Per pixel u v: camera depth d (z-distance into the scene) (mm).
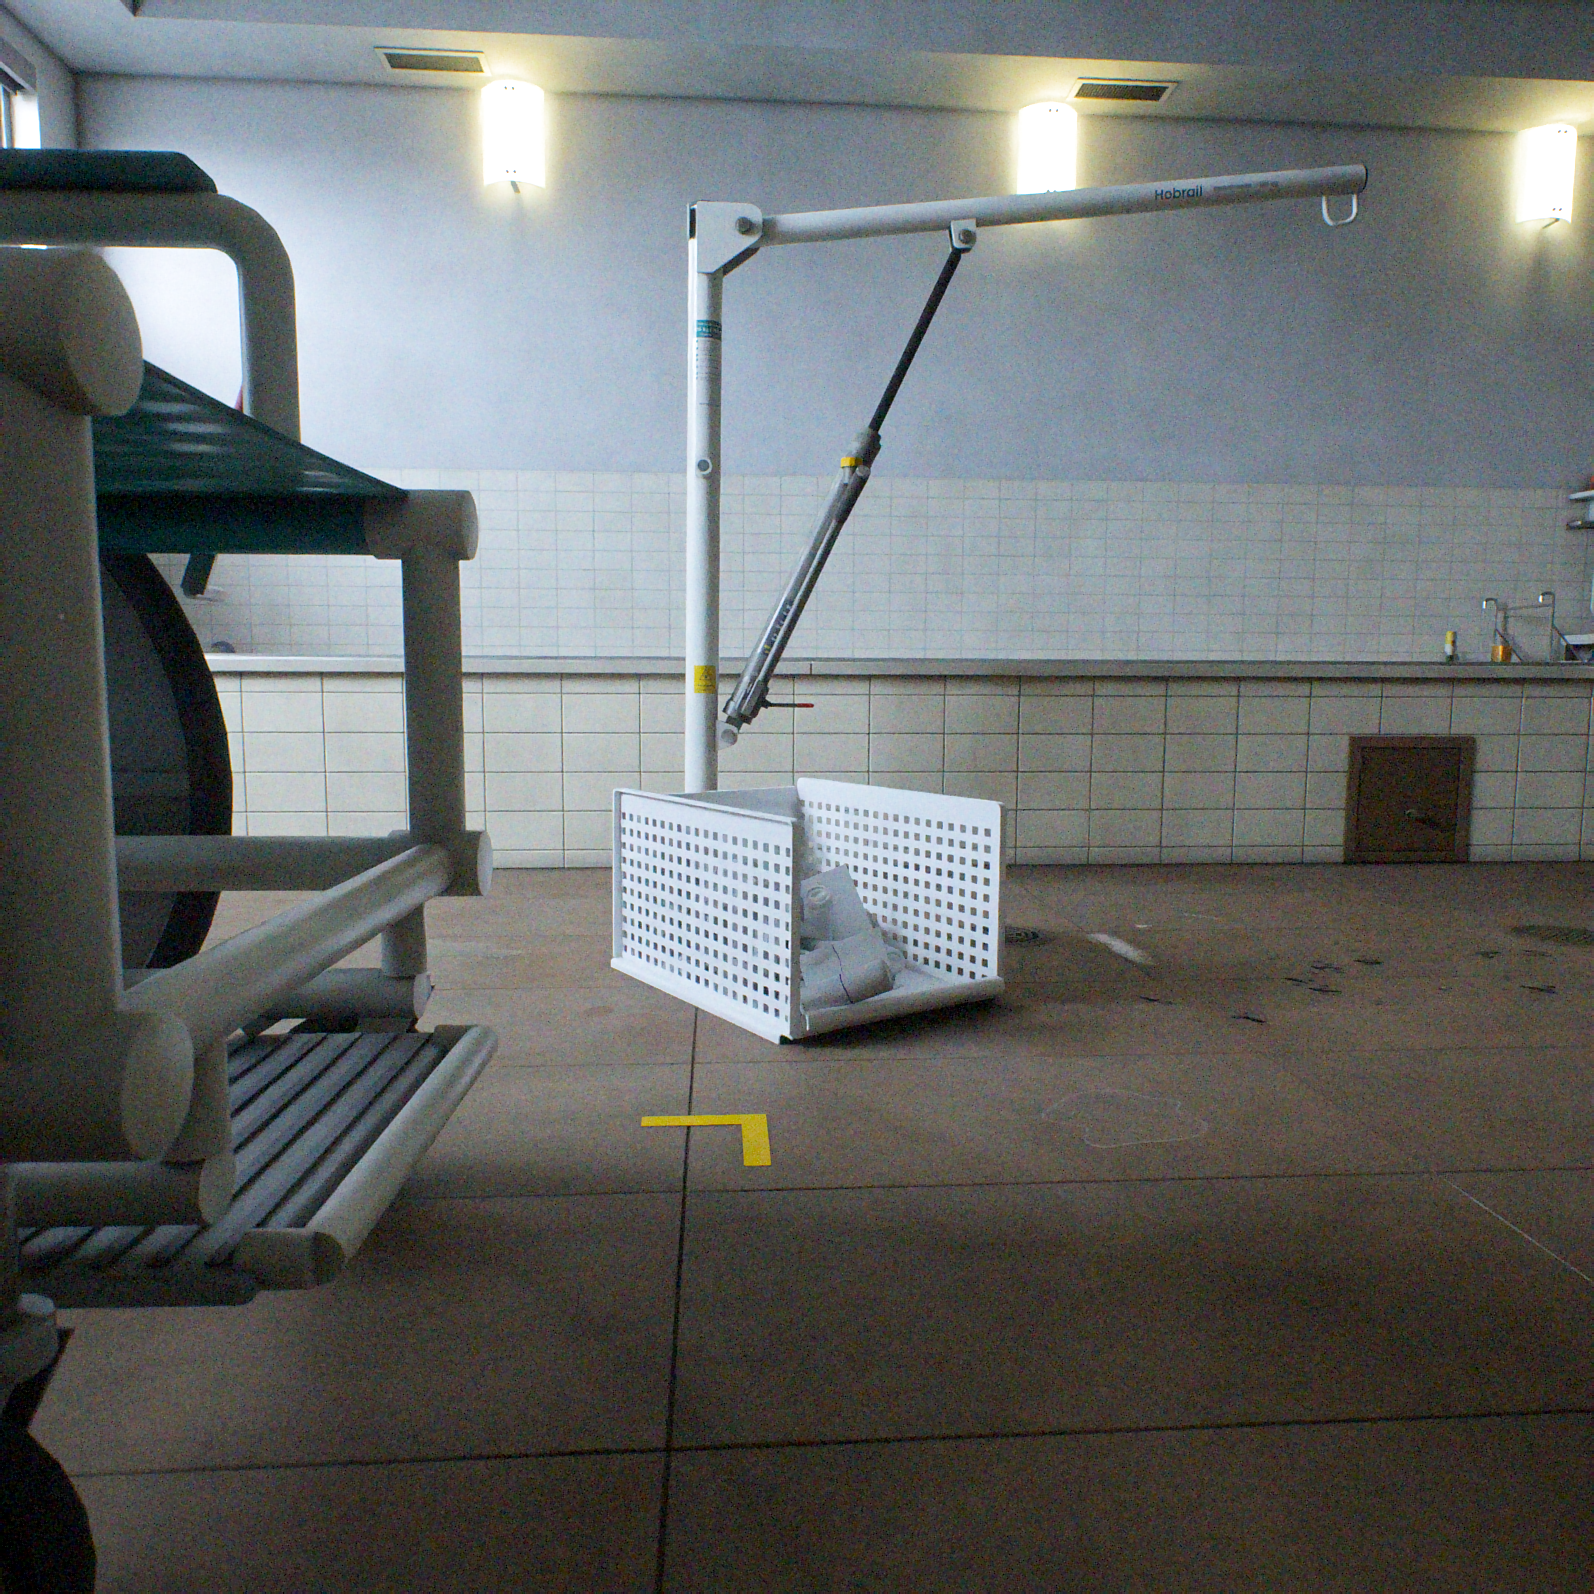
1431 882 2269
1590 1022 1345
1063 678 2402
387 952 781
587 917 1895
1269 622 5085
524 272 4716
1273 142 4877
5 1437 411
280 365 825
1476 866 2462
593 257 4729
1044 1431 610
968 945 1443
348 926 635
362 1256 788
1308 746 2456
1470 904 2056
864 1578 509
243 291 816
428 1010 1366
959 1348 684
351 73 4512
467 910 1946
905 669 2361
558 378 4768
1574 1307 733
